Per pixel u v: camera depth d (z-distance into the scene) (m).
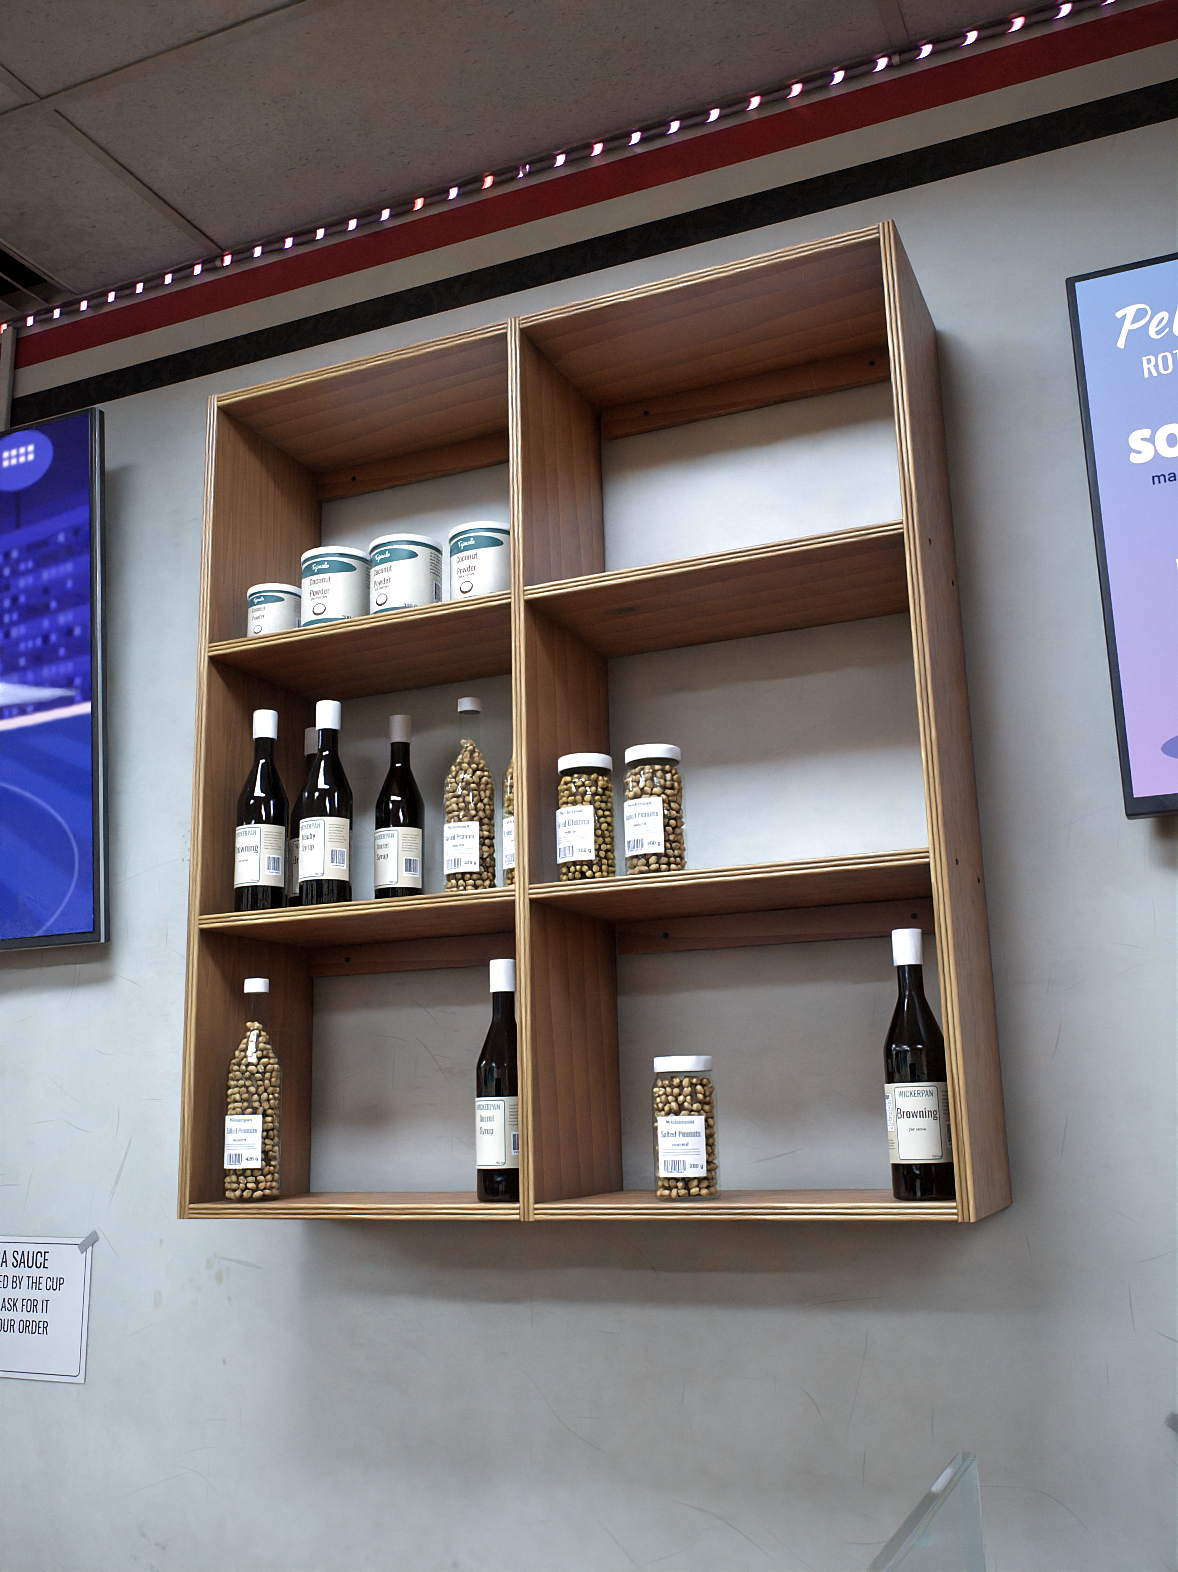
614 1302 1.942
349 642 2.030
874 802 1.937
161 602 2.503
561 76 2.176
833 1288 1.833
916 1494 1.747
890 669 1.965
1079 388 1.862
